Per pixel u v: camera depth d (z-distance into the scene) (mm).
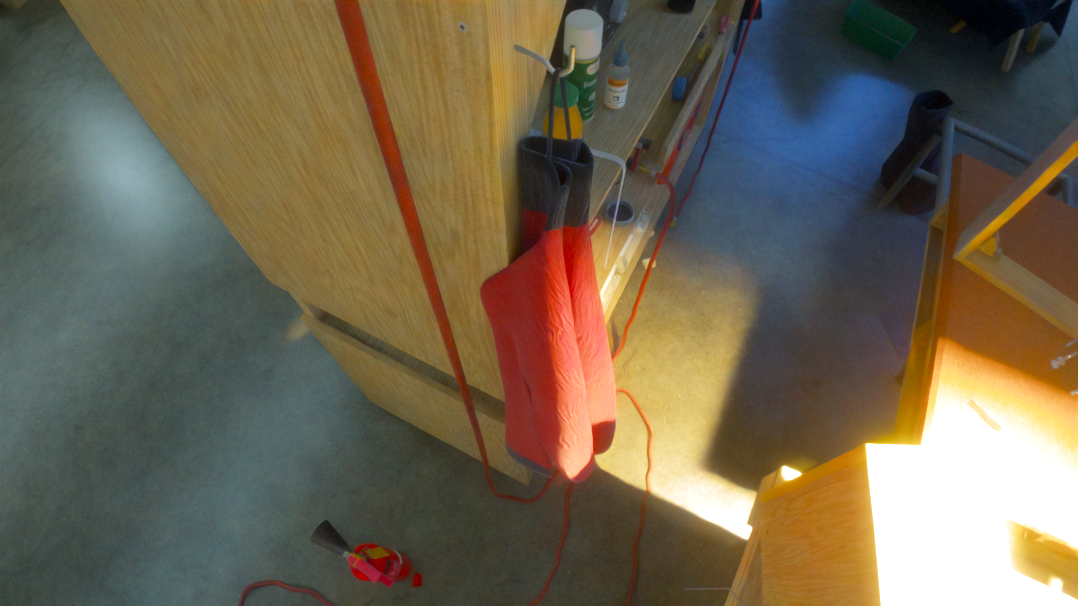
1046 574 1515
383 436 2052
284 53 473
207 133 703
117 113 2874
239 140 673
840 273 2363
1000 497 1072
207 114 654
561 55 1035
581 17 867
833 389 2124
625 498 1950
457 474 1990
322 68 467
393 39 397
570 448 857
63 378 2147
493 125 430
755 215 2500
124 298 2321
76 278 2373
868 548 764
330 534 1441
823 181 2597
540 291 591
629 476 1984
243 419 2077
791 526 1042
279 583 1800
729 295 2313
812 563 934
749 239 2440
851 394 2113
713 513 1922
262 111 582
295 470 1992
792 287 2330
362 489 1964
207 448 2024
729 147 2687
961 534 747
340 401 2112
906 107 2857
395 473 1991
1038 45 3228
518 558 1861
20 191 2635
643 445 2034
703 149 2679
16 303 2316
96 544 1848
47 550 1828
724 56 2072
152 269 2388
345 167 602
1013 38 2896
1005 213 1156
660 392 2125
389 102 466
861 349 2200
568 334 653
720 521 1909
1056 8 2837
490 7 339
